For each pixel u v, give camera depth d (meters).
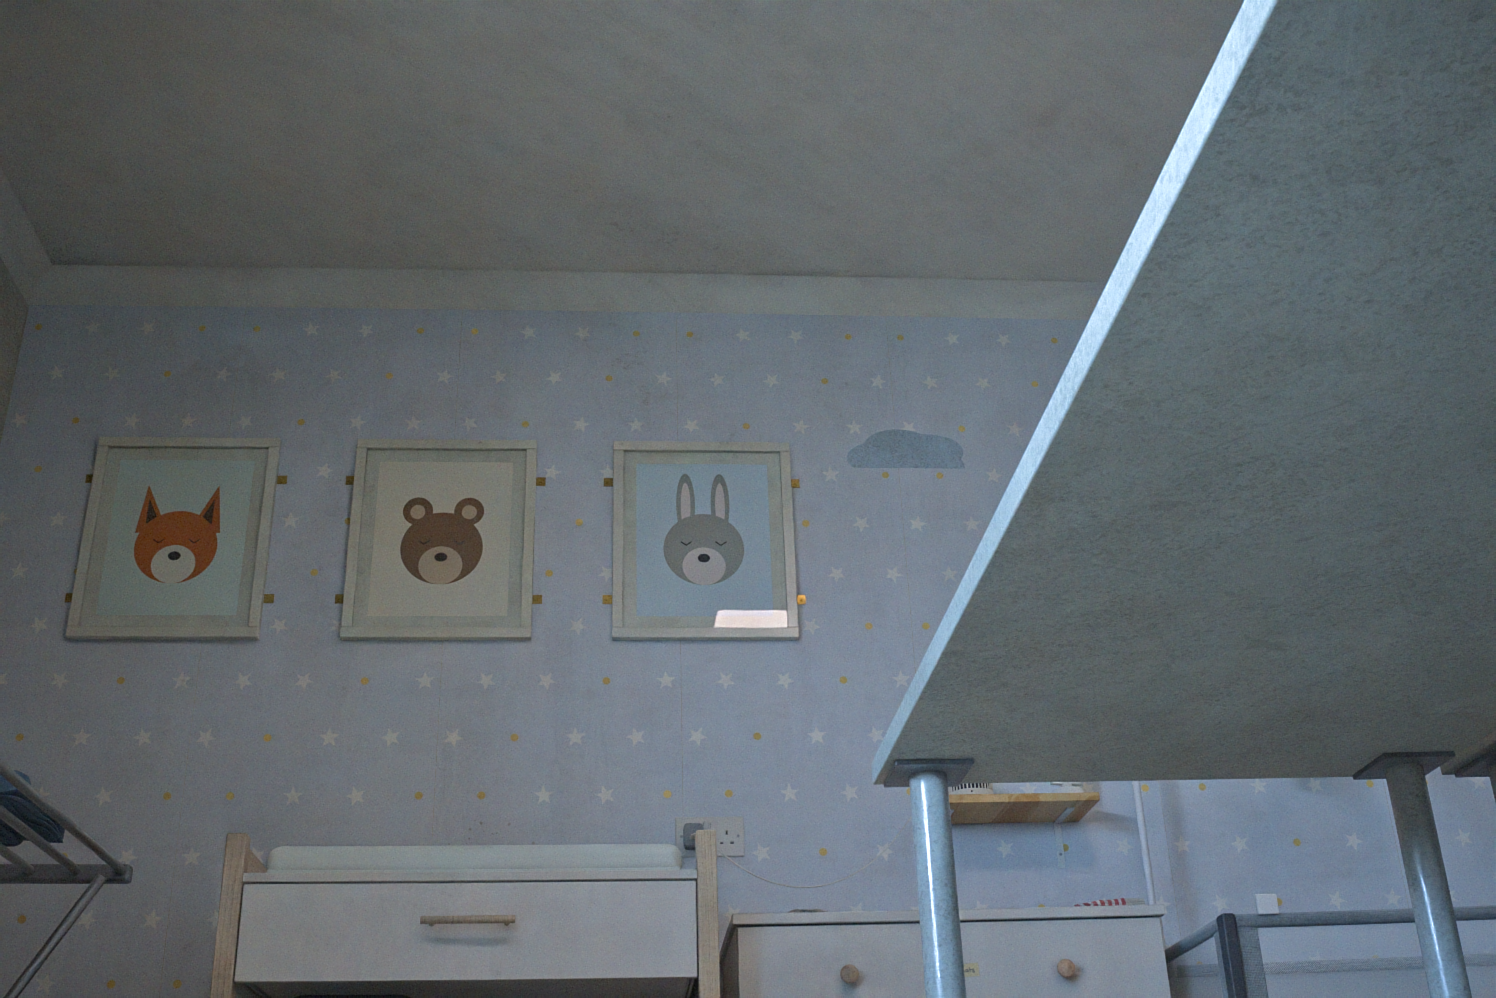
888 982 2.826
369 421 3.715
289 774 3.321
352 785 3.321
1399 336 0.884
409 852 2.770
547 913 2.688
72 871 2.565
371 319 3.842
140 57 3.137
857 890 3.310
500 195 3.590
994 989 2.835
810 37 3.164
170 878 3.202
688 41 3.163
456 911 2.677
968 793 3.270
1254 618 1.266
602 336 3.874
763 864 3.319
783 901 3.287
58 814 2.275
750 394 3.834
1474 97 0.700
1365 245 0.803
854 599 3.611
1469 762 1.671
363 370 3.776
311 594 3.508
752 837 3.343
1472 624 1.298
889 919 2.869
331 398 3.734
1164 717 1.487
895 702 3.507
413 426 3.719
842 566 3.646
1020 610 1.233
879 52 3.210
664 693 3.472
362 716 3.391
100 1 2.994
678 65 3.225
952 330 3.966
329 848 2.766
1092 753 1.583
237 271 3.809
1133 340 0.879
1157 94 3.350
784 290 3.946
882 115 3.387
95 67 3.157
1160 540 1.123
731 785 3.390
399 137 3.394
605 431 3.755
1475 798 3.513
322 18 3.064
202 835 3.247
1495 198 0.769
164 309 3.807
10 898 3.155
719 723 3.451
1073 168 3.570
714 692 3.483
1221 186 0.755
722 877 3.299
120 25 3.054
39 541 3.510
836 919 2.861
